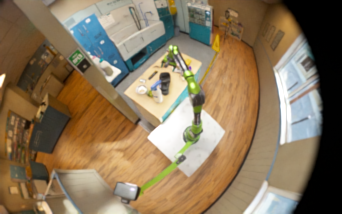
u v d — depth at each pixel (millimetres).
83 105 2438
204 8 942
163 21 1806
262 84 971
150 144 1688
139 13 1772
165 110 878
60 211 742
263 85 914
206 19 1259
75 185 959
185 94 1083
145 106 940
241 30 1363
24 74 2700
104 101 2267
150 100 948
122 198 291
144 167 1569
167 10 1551
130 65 2129
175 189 1277
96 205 868
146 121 1849
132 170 1595
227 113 1448
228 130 1342
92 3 884
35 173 1393
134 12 1617
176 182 1328
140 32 1642
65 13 687
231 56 1797
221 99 1574
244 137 1138
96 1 890
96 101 2341
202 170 1271
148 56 2321
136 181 1502
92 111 2270
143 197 1346
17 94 1301
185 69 453
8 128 1061
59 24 248
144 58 2276
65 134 2312
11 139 1227
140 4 1392
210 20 1193
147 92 920
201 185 1159
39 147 1706
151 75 1028
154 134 962
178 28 2305
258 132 845
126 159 1694
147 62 2366
